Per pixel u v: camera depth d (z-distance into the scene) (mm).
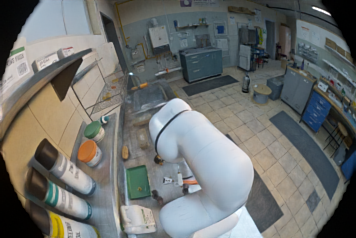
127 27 2330
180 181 623
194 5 2422
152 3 2123
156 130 259
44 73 102
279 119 1851
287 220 604
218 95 2755
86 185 217
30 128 144
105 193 240
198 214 146
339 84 577
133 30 2439
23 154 89
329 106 825
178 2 2276
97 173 290
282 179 1078
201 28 2921
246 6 2614
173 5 2309
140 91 1656
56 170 143
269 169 1264
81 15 616
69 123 374
